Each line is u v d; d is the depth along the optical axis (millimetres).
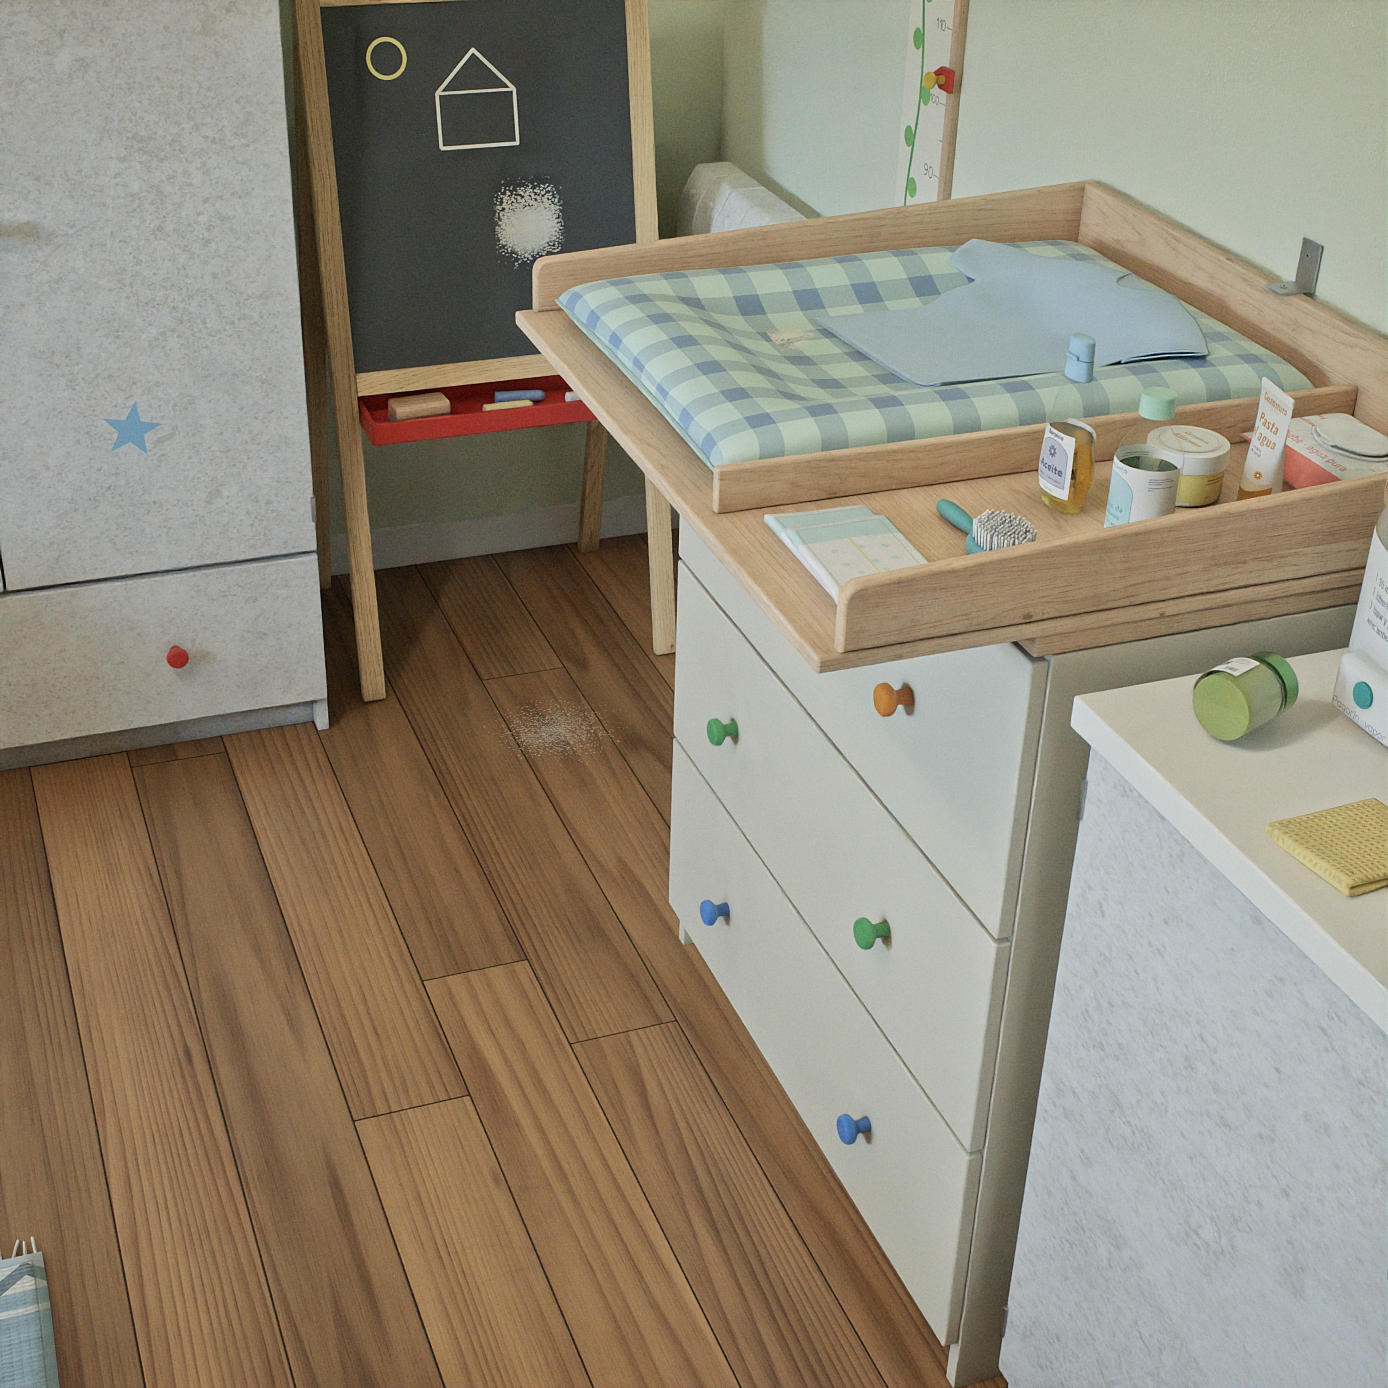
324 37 2971
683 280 2204
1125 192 2409
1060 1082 1850
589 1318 2201
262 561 3042
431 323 3157
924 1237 2096
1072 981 1798
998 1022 1887
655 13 3419
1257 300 2150
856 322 2192
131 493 2910
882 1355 2169
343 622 3542
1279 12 2093
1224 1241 1627
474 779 3120
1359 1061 1422
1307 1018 1472
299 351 2898
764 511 1829
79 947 2733
